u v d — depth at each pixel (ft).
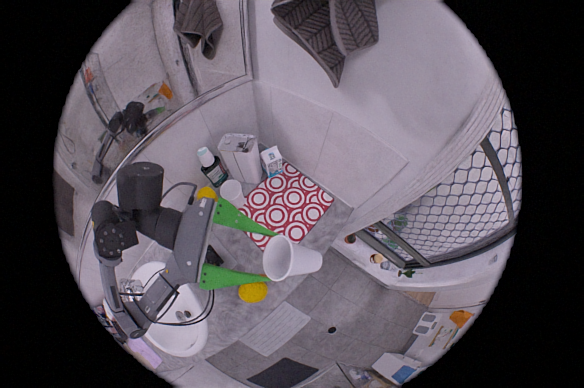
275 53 0.934
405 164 0.843
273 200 1.681
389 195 1.159
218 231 1.467
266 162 1.598
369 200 1.413
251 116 1.684
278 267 0.685
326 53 0.586
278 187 1.769
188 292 1.011
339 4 0.260
